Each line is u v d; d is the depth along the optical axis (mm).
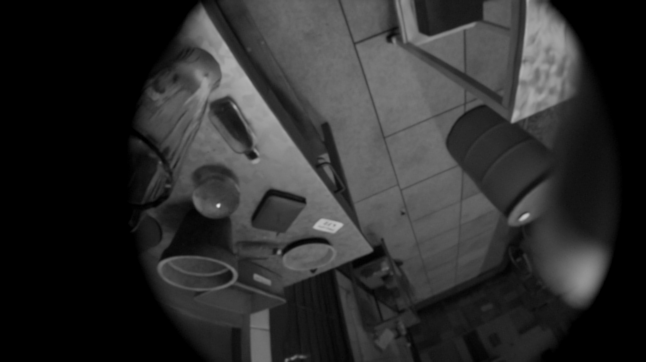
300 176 424
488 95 518
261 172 391
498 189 1205
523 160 1115
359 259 2604
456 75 615
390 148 1533
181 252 305
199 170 347
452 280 4754
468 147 1400
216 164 351
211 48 239
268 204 419
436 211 2350
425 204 2180
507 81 430
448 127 1555
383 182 1761
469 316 5537
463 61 1225
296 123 974
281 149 371
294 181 428
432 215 2380
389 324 1970
